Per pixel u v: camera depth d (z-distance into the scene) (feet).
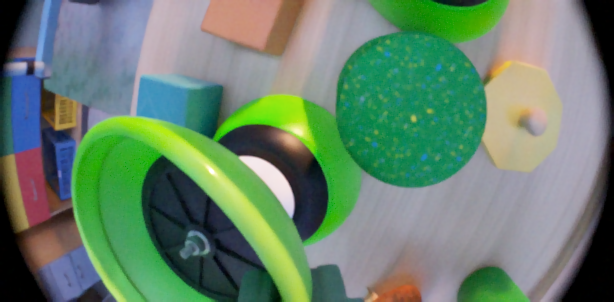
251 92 0.672
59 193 4.121
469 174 0.554
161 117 0.582
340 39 0.591
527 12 0.443
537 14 0.434
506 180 0.526
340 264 0.682
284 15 0.539
